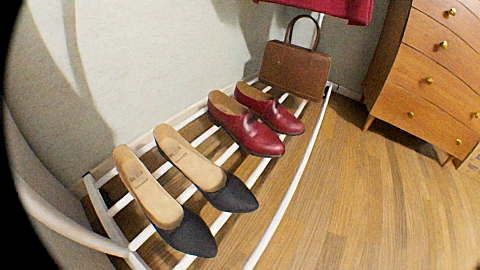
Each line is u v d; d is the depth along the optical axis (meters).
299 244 0.277
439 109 0.432
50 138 0.106
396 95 0.532
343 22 0.881
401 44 0.444
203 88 0.619
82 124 0.199
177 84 0.484
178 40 0.415
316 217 0.346
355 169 0.509
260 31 0.843
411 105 0.508
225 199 0.236
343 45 0.951
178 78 0.478
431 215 0.288
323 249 0.264
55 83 0.113
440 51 0.353
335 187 0.437
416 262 0.156
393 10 0.567
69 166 0.155
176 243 0.148
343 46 0.954
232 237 0.274
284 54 0.588
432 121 0.467
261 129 0.383
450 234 0.175
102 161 0.265
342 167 0.514
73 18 0.111
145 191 0.199
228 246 0.252
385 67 0.574
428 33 0.359
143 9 0.265
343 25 0.891
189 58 0.489
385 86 0.545
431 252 0.159
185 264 0.134
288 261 0.237
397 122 0.569
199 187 0.239
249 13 0.678
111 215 0.145
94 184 0.168
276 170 0.472
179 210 0.207
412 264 0.157
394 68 0.497
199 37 0.488
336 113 0.840
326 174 0.481
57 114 0.127
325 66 0.550
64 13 0.085
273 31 0.988
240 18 0.639
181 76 0.488
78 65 0.162
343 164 0.527
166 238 0.150
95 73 0.211
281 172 0.469
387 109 0.576
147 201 0.188
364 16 0.355
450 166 0.520
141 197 0.186
